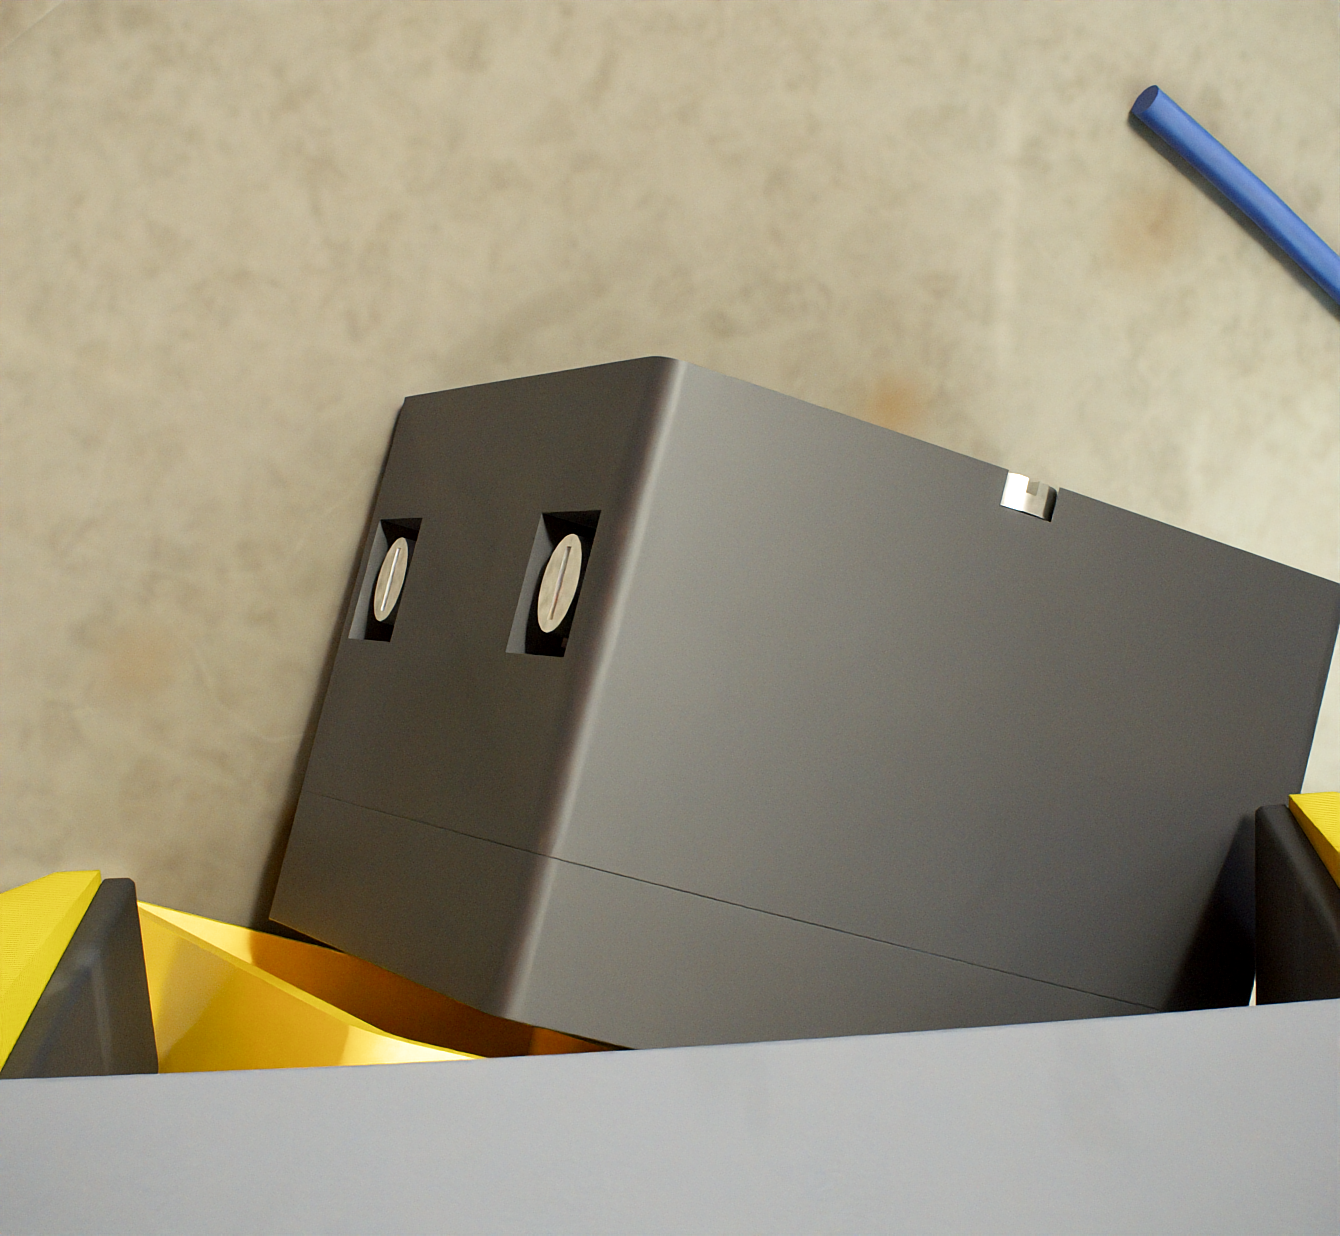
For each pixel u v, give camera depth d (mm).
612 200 195
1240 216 210
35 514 189
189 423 190
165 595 193
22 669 191
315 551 195
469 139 191
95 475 189
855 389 204
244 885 200
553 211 194
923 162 201
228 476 192
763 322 201
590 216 195
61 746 193
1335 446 217
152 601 193
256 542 194
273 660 196
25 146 182
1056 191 205
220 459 192
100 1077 105
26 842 194
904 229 202
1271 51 207
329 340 192
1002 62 201
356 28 187
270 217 189
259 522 194
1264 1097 97
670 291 198
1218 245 210
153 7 183
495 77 191
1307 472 217
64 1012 146
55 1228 93
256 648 196
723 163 197
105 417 189
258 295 190
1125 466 212
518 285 195
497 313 195
